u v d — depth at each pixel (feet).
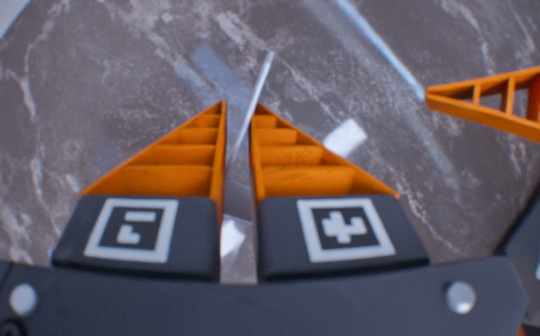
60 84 1.396
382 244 0.200
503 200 1.505
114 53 1.397
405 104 1.453
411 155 1.470
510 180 1.499
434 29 1.431
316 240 0.202
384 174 1.472
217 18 1.403
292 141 0.361
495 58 1.449
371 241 0.202
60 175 1.428
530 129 0.244
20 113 1.395
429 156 1.473
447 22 1.429
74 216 0.199
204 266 0.180
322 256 0.190
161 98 1.421
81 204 0.212
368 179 0.274
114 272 0.171
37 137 1.410
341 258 0.189
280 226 0.213
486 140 1.478
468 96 0.319
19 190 1.424
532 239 1.375
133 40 1.396
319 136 1.452
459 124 1.467
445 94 0.315
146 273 0.173
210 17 1.402
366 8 1.417
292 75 1.431
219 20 1.404
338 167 0.287
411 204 1.486
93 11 1.374
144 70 1.409
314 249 0.195
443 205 1.492
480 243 1.517
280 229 0.210
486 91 0.298
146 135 1.430
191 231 0.202
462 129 1.469
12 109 1.390
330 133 1.453
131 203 0.218
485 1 1.423
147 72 1.411
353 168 0.288
